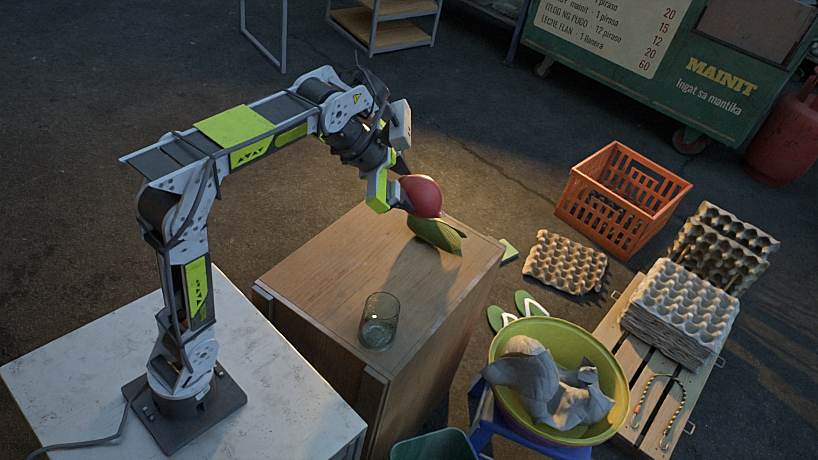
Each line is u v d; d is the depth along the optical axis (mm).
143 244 1937
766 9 2483
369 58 3214
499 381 1256
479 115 2954
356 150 813
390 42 3264
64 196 2038
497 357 1377
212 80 2768
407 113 847
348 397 1121
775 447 1767
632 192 2669
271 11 3448
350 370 1062
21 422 1442
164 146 635
